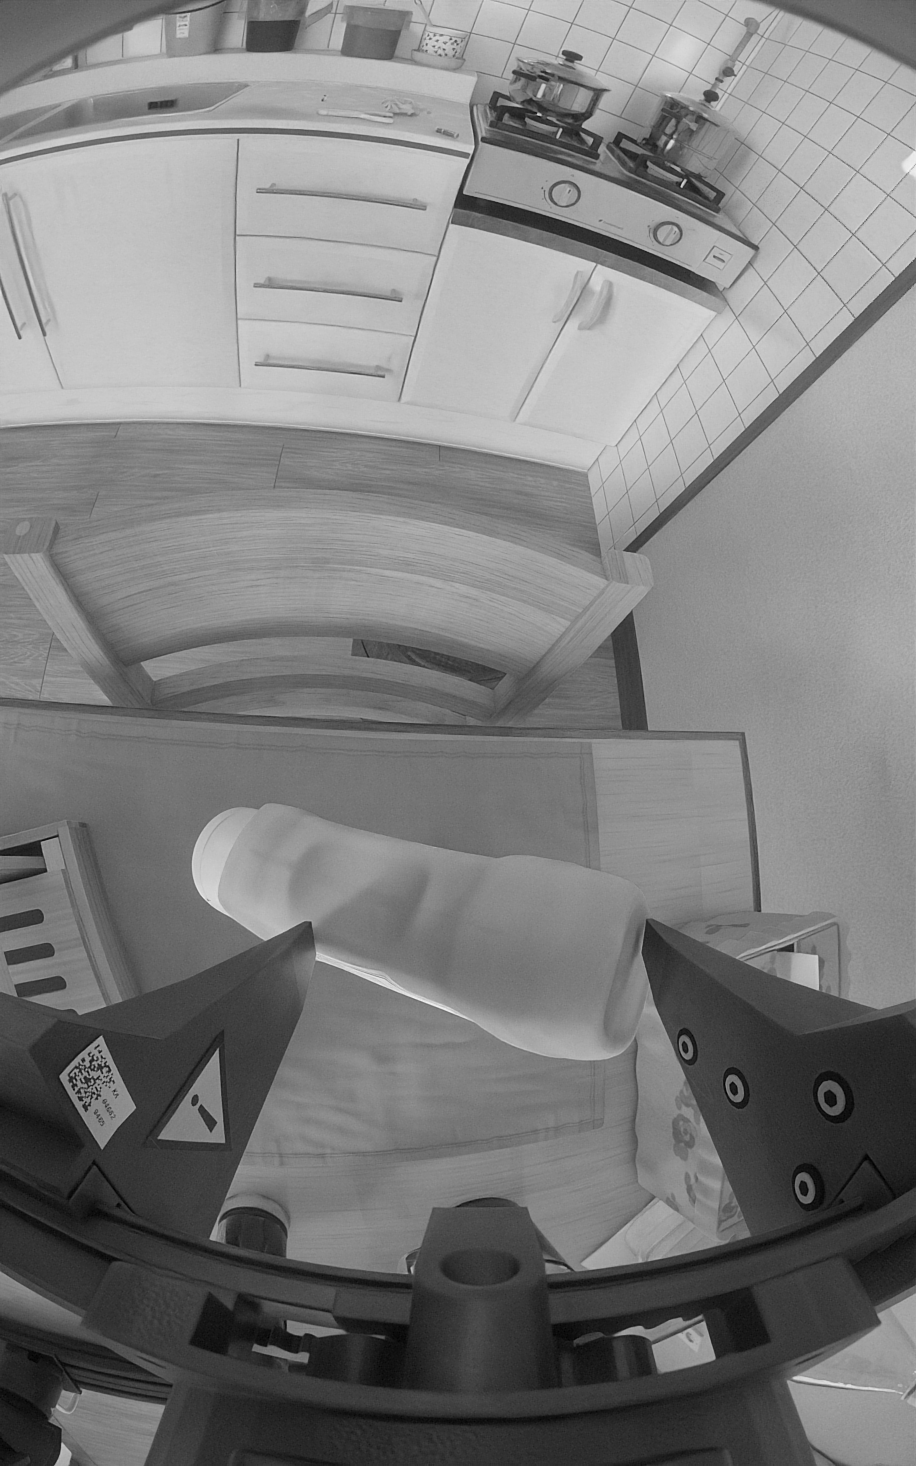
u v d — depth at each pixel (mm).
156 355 925
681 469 1069
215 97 570
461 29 561
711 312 888
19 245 521
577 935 87
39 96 390
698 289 829
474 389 1147
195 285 776
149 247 661
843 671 666
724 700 930
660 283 828
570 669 426
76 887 244
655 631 1166
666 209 670
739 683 893
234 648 1070
